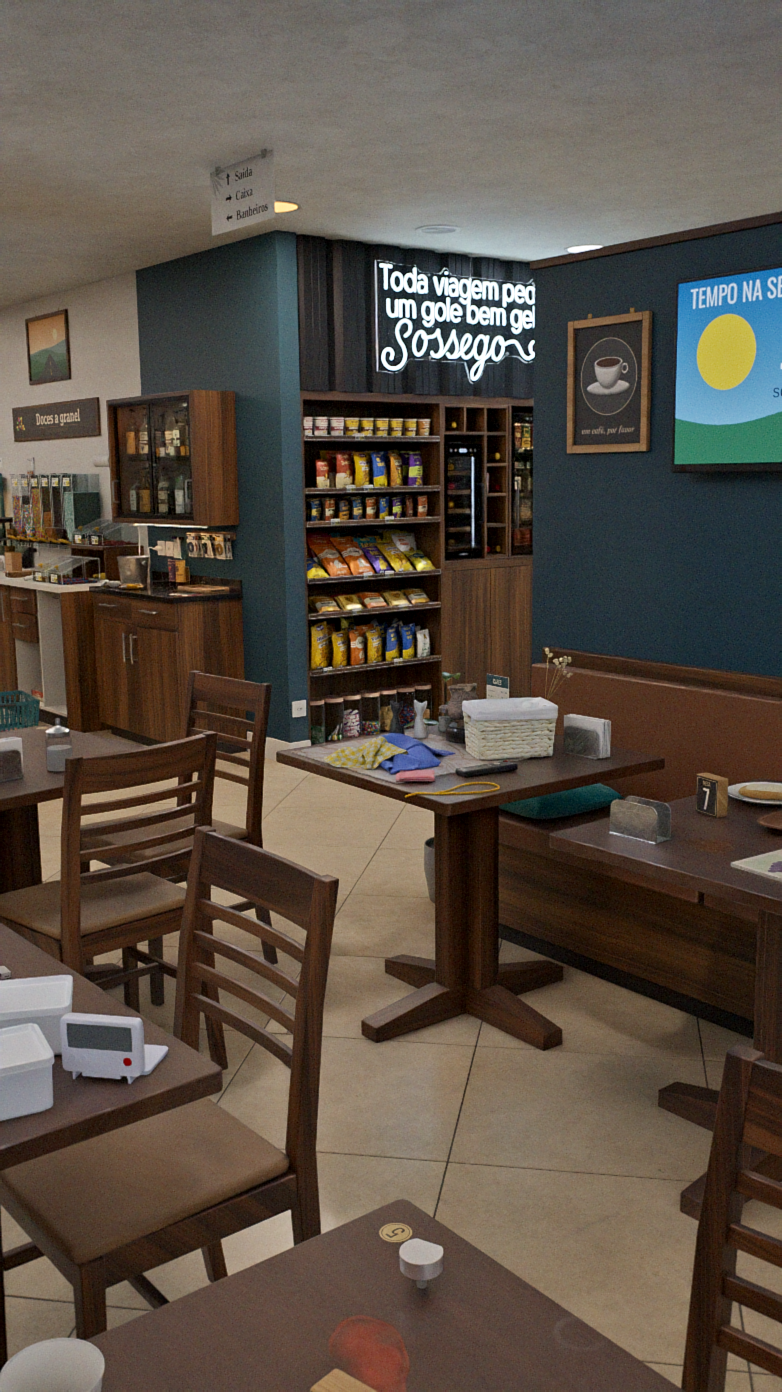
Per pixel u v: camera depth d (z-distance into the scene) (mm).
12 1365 1007
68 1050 1671
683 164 5145
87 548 7893
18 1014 1716
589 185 5498
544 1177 2810
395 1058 3393
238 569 7050
